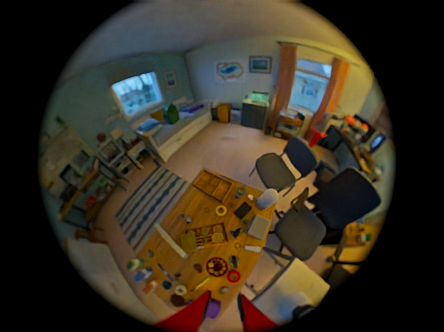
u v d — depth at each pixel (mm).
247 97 2150
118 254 609
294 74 1221
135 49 711
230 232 403
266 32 724
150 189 1464
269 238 826
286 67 1109
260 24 535
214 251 361
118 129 1235
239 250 352
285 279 179
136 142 1561
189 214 515
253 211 490
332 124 1227
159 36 655
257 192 569
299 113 1490
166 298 148
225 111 2521
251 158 1748
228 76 1980
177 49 1396
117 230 883
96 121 933
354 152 606
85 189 680
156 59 1366
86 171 848
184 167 1762
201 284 228
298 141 833
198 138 2397
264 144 1994
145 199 1325
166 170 1746
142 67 1211
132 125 1655
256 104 1943
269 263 614
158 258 318
